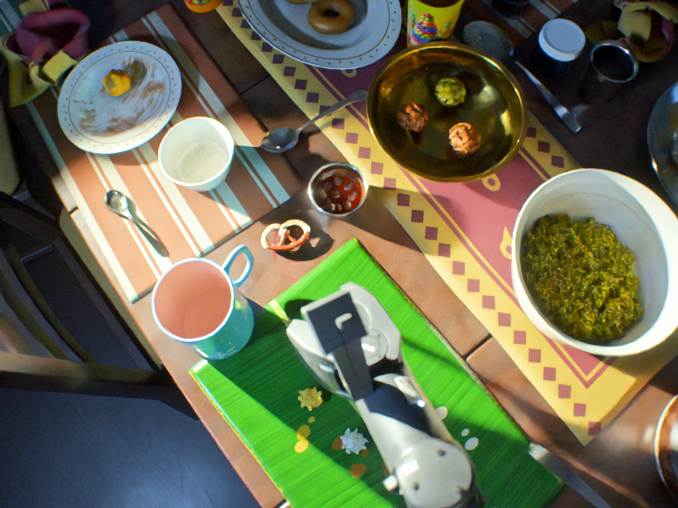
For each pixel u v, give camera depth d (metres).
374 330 0.585
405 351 0.733
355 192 0.783
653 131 0.807
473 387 0.717
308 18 0.864
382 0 0.868
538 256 0.736
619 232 0.756
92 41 0.895
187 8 0.907
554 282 0.729
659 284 0.705
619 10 0.887
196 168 0.812
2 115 1.206
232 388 0.725
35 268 1.589
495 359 0.728
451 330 0.741
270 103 0.846
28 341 0.751
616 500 0.671
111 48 0.865
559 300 0.722
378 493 0.684
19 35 0.836
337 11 0.871
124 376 0.884
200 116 0.842
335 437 0.705
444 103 0.788
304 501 0.683
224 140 0.799
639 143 0.813
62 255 1.144
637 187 0.692
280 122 0.836
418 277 0.763
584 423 0.699
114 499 1.400
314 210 0.794
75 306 1.552
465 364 0.726
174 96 0.834
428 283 0.760
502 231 0.777
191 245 0.783
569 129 0.821
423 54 0.797
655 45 0.817
